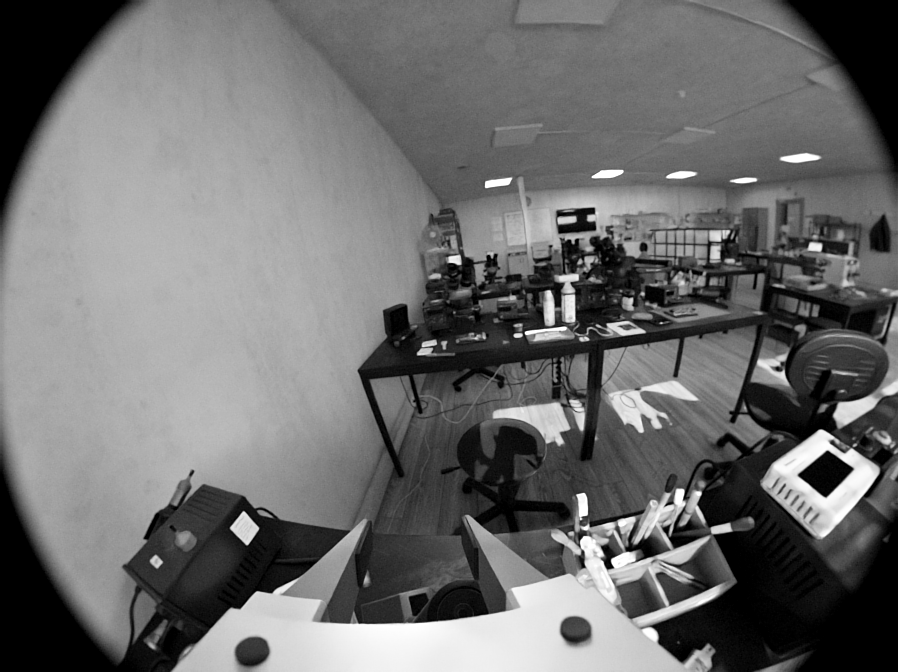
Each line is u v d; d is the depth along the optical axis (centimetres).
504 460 80.8
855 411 72.0
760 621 11.8
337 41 93.1
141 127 28.4
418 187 365.6
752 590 14.6
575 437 144.8
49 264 16.4
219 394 53.4
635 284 112.0
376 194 186.5
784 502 14.0
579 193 648.7
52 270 17.0
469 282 110.1
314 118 100.7
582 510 24.4
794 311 176.2
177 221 42.7
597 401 112.1
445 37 107.4
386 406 163.1
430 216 450.0
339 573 6.3
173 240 42.2
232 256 60.9
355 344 134.3
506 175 478.5
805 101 92.9
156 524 24.5
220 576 22.7
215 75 43.5
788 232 403.3
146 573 16.1
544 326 127.4
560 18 89.6
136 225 32.6
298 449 79.4
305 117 93.3
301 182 94.3
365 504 111.2
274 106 72.2
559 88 173.0
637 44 103.9
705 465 98.1
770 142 202.2
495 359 107.6
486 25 99.5
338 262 124.5
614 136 282.1
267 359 72.7
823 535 9.1
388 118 198.2
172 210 41.0
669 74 129.6
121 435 27.7
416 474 139.7
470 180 485.8
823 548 8.8
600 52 119.4
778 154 233.6
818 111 95.3
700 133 227.9
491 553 8.0
